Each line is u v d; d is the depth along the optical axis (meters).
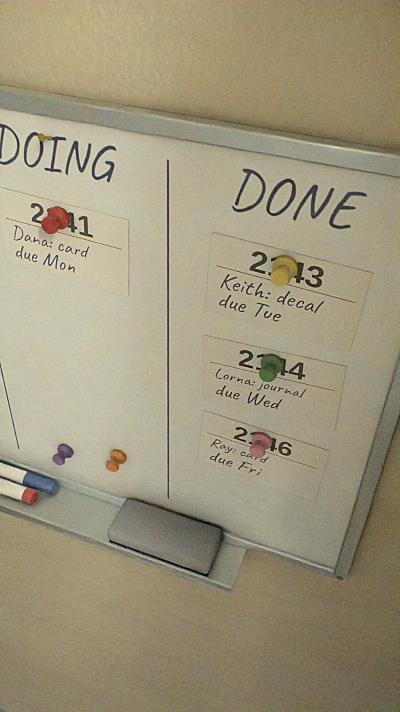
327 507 0.645
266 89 0.428
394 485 0.604
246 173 0.461
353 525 0.641
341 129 0.426
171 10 0.420
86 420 0.702
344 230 0.460
